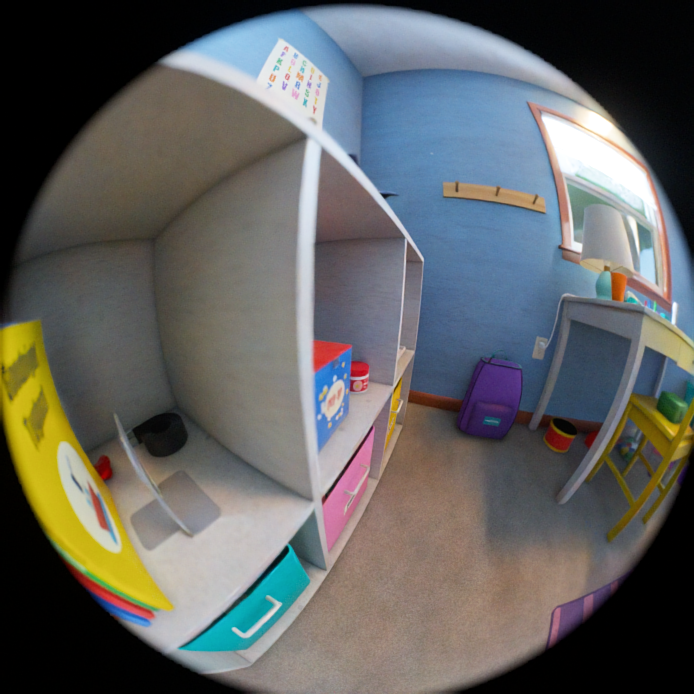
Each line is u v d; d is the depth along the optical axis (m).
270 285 0.146
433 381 1.101
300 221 0.121
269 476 0.239
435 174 0.763
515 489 0.530
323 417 0.289
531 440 0.770
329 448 0.306
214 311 0.189
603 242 0.319
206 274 0.181
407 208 0.890
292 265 0.133
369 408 0.422
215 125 0.060
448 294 0.944
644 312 0.157
